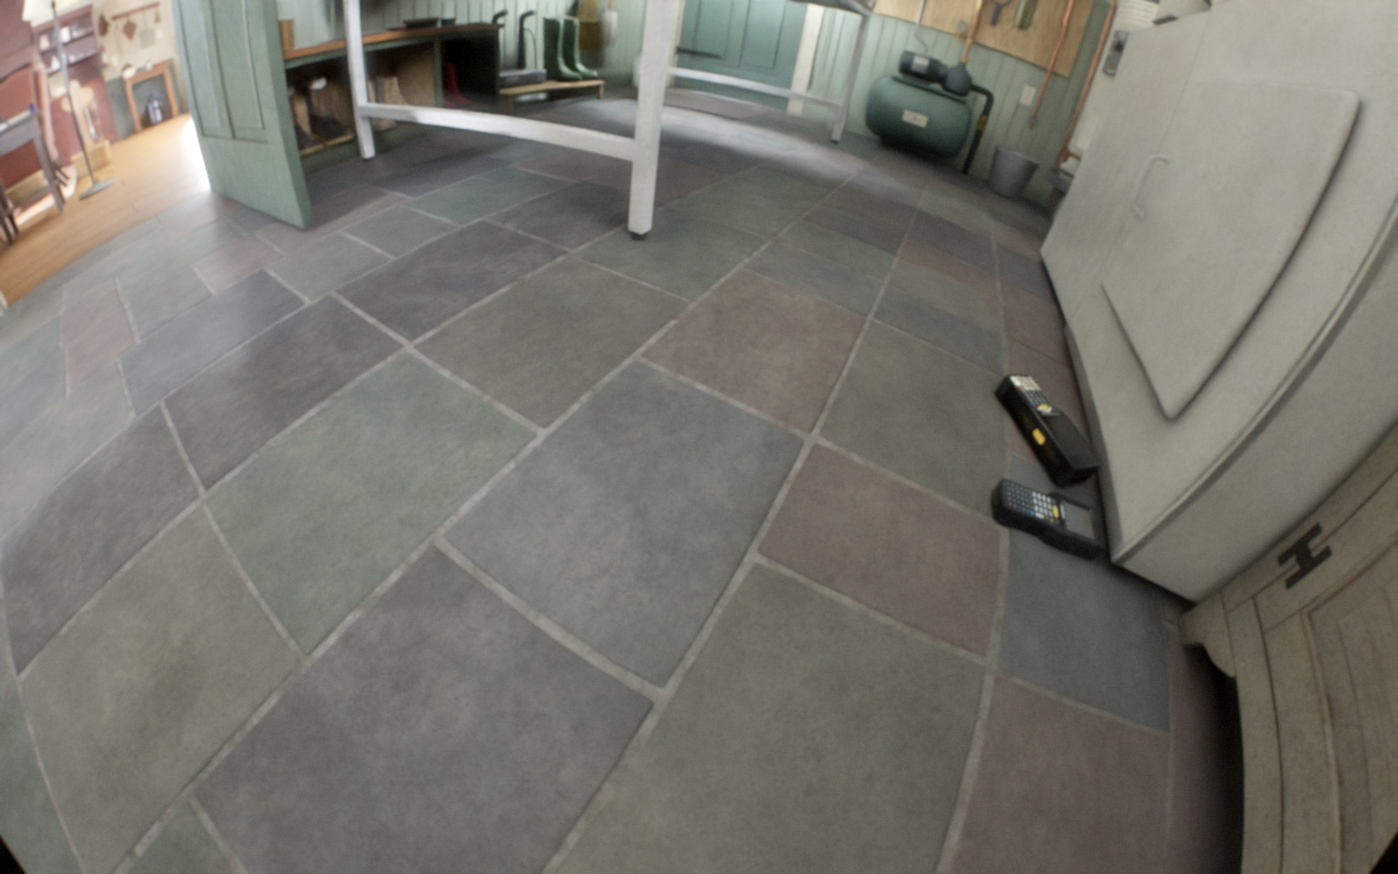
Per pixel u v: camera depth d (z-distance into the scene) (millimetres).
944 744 364
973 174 2526
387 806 265
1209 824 235
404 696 341
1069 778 323
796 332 849
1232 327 368
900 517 572
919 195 1787
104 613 269
